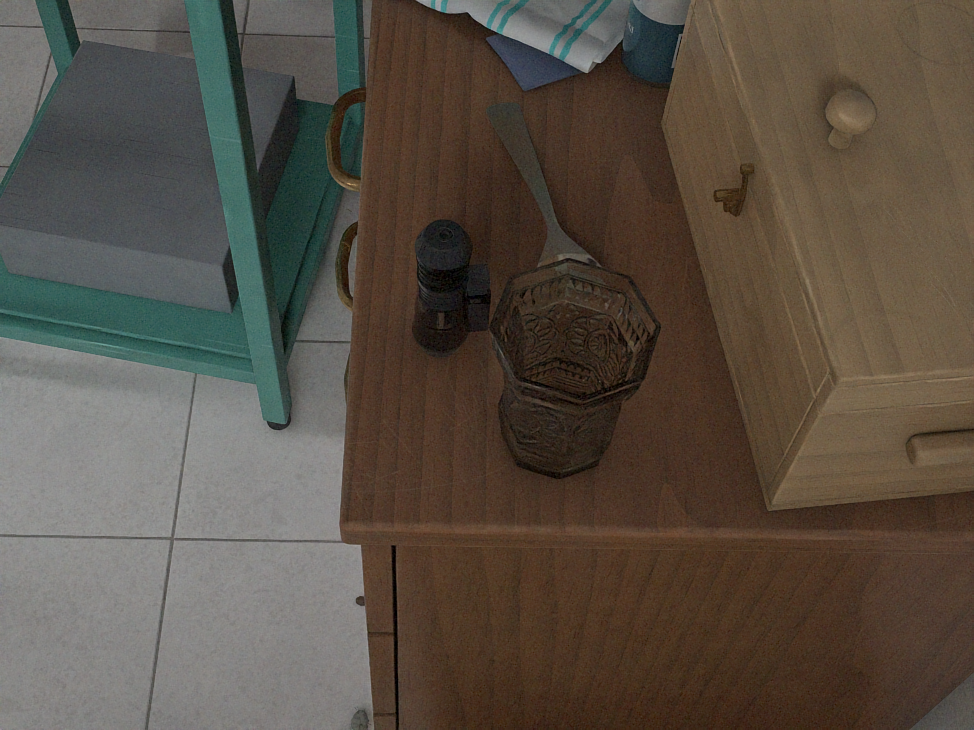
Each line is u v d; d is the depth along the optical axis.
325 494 1.625
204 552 1.572
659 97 0.857
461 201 0.798
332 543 1.588
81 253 1.536
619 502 0.688
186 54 2.042
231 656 1.502
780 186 0.639
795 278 0.619
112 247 1.513
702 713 0.969
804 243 0.619
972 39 0.706
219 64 1.120
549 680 0.902
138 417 1.672
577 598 0.774
